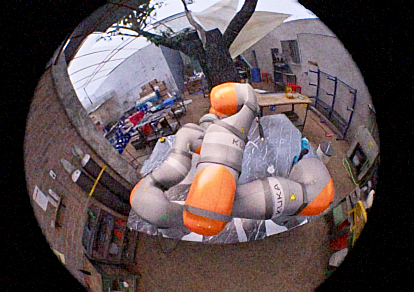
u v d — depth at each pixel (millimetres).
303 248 585
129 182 1899
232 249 1007
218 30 1754
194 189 234
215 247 1087
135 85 6560
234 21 1294
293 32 1043
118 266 772
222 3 878
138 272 845
